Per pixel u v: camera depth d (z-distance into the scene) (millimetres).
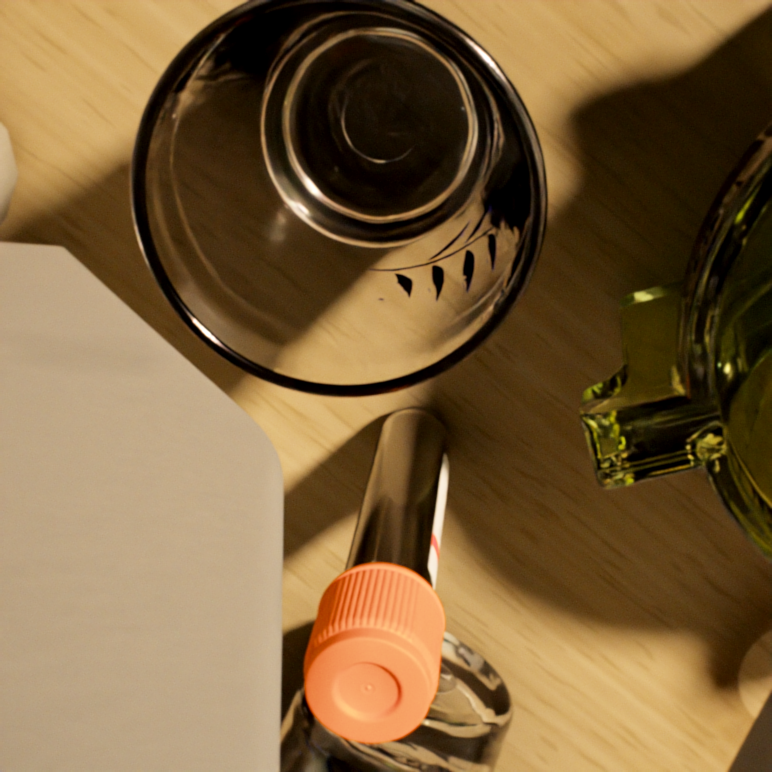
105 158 213
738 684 240
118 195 215
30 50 207
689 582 232
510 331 217
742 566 230
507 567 235
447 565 236
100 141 212
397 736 155
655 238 208
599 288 213
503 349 219
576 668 242
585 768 251
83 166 214
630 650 239
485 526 232
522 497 229
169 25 203
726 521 227
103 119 210
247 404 228
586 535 231
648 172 204
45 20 205
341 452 230
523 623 240
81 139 212
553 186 207
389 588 159
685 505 227
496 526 232
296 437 229
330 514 235
